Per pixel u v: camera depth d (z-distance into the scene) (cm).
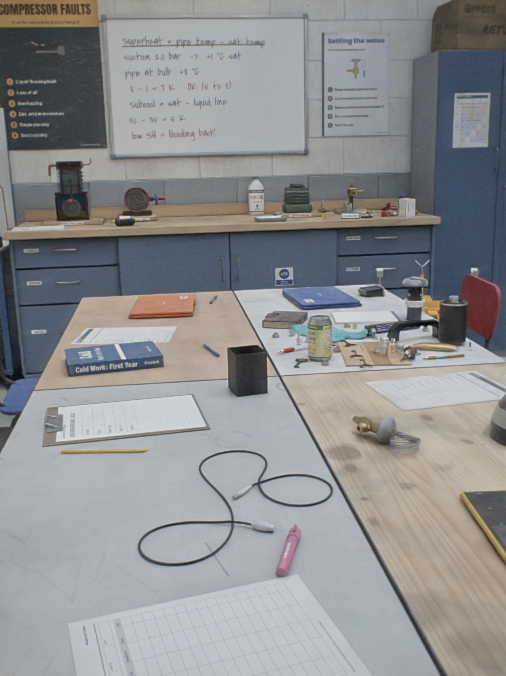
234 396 170.1
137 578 97.9
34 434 149.8
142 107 439.8
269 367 192.3
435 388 171.5
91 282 402.8
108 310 268.4
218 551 104.0
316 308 260.8
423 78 437.5
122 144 443.4
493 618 87.7
